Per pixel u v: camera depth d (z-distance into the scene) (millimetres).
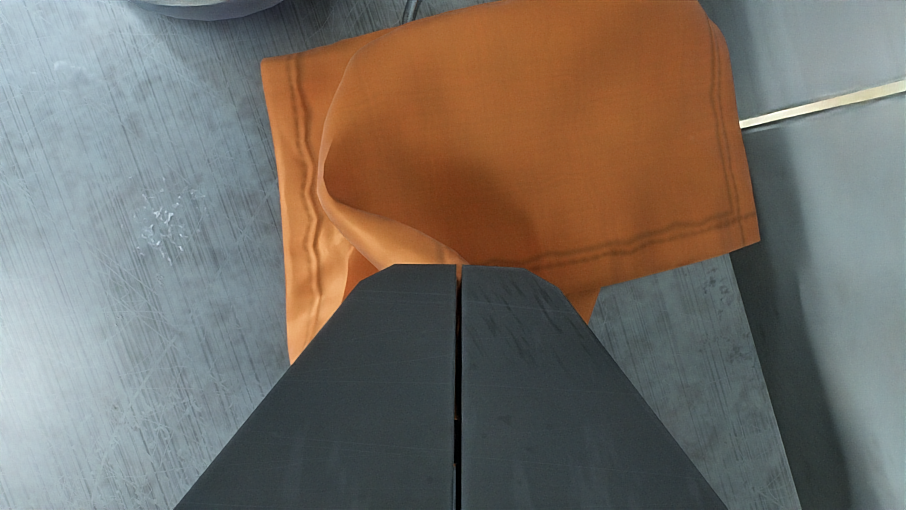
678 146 166
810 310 202
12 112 170
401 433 75
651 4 149
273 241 172
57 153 170
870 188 156
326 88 164
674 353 173
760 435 175
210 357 175
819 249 186
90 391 177
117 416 177
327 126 142
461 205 158
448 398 80
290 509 67
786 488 176
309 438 75
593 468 72
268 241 172
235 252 172
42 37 168
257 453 73
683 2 155
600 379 83
